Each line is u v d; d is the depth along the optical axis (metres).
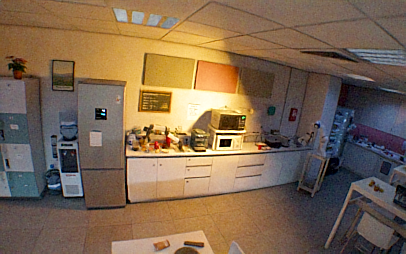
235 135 3.487
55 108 2.562
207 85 3.515
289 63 3.654
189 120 3.588
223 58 3.539
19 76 2.026
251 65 3.819
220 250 2.345
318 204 3.652
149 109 3.217
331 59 2.020
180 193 3.214
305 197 3.873
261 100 4.140
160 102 3.267
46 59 2.336
